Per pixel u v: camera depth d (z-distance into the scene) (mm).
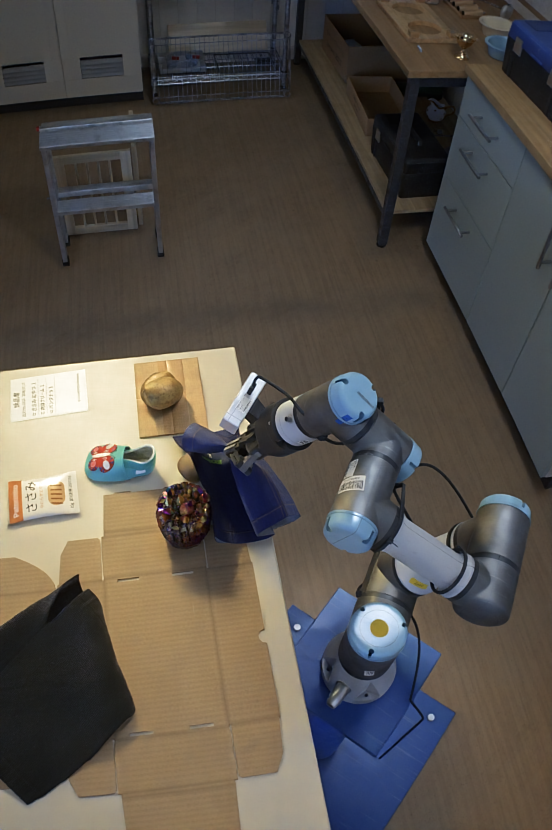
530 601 1896
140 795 881
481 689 1739
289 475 2153
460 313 2620
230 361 1379
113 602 1059
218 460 1228
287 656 1015
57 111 3519
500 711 1700
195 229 2897
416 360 2463
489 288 2269
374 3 2591
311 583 1930
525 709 1701
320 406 853
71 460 1226
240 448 1037
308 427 884
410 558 828
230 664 1003
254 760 916
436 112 3160
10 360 2424
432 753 1635
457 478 2156
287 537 2020
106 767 903
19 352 2448
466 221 2375
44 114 3500
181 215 2956
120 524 1146
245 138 3359
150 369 1356
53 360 2427
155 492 1186
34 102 3496
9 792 875
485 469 2178
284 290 2673
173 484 1119
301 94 3665
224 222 2930
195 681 985
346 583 1931
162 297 2635
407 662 1172
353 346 2498
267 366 2430
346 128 3148
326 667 1145
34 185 3089
